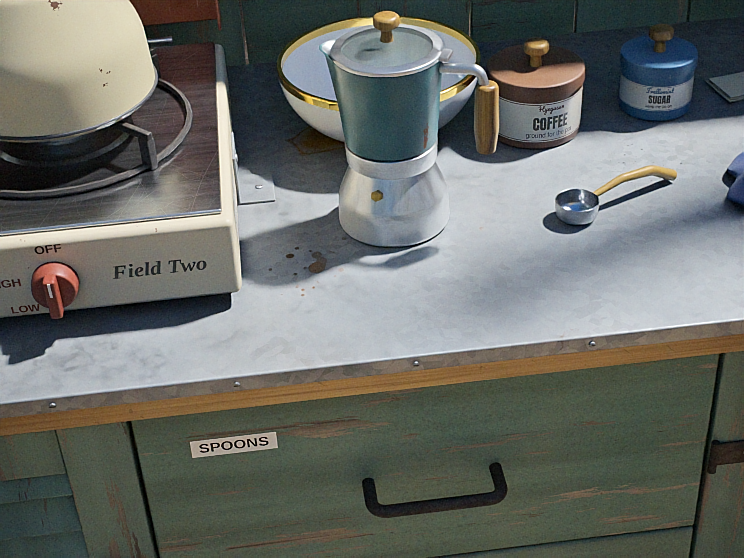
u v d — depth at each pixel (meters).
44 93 0.982
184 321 1.008
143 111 1.120
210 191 1.002
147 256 0.981
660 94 1.220
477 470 1.061
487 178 1.167
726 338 0.989
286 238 1.100
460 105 1.178
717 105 1.261
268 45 1.381
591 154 1.194
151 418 0.983
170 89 1.144
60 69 0.978
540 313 0.995
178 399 0.958
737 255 1.047
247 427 1.000
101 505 1.031
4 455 0.987
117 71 1.009
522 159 1.192
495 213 1.117
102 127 1.018
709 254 1.050
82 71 0.987
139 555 1.071
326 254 1.077
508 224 1.102
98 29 0.994
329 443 1.022
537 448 1.054
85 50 0.986
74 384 0.950
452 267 1.052
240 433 1.003
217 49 1.228
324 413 1.002
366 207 1.065
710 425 1.073
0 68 0.974
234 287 1.009
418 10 1.378
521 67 1.198
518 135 1.200
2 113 0.992
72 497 1.040
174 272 0.993
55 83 0.981
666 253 1.055
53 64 0.976
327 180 1.178
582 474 1.079
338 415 1.005
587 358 0.984
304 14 1.364
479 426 1.031
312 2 1.357
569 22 1.409
